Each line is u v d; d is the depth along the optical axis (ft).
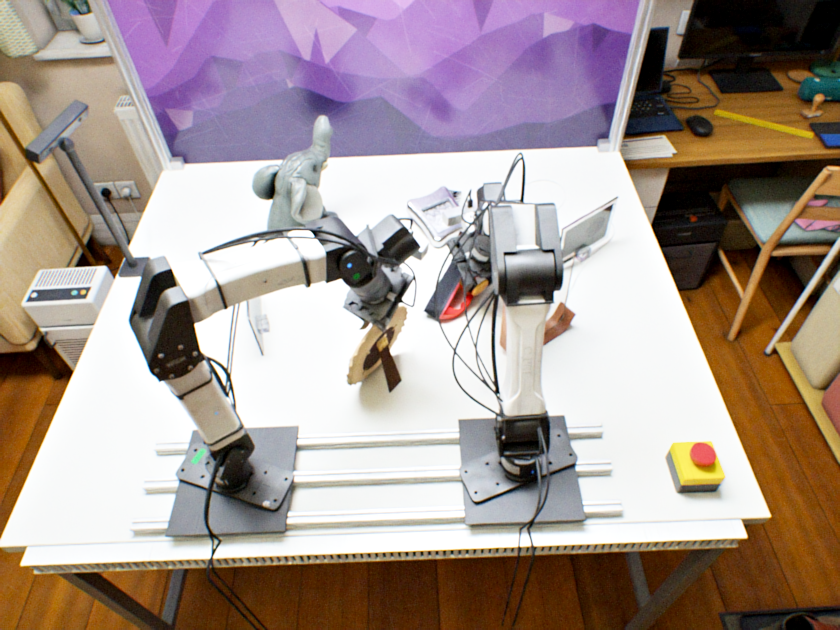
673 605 5.651
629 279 4.423
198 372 2.563
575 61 4.924
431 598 5.760
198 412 2.760
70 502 3.413
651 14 4.559
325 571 5.957
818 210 6.153
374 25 4.662
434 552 3.226
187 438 3.662
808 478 6.434
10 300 6.596
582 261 4.563
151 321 2.401
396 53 4.833
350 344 4.104
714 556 3.785
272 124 5.285
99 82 7.386
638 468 3.439
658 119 6.658
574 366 3.924
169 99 5.081
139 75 4.915
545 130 5.403
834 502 6.252
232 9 4.544
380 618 5.658
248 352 4.087
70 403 3.859
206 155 5.506
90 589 3.949
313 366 3.991
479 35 4.742
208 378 2.654
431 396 3.806
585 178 5.240
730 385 7.239
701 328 7.831
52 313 6.557
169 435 3.680
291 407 3.785
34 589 5.933
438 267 4.570
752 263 8.582
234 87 5.015
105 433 3.704
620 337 4.070
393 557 3.291
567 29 4.724
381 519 3.223
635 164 6.227
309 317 4.278
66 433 3.713
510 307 2.729
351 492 3.399
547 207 2.710
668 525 3.228
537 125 5.362
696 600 5.673
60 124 3.727
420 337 4.125
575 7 4.599
